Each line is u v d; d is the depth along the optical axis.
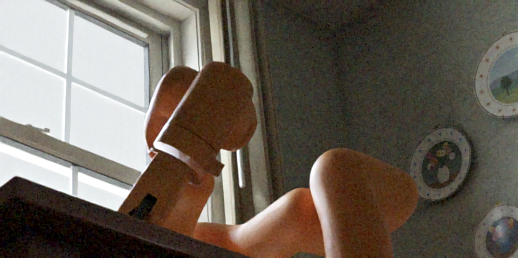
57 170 2.214
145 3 2.596
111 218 0.862
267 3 2.926
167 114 1.306
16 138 2.091
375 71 2.933
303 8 3.014
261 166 2.289
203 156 1.196
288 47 2.899
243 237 1.528
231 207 2.238
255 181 2.275
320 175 1.410
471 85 2.638
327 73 2.992
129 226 0.873
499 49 2.583
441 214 2.568
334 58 3.063
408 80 2.820
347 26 3.093
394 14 2.953
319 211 1.408
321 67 2.982
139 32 2.595
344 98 2.994
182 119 1.204
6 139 2.079
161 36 2.668
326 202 1.391
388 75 2.887
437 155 2.631
